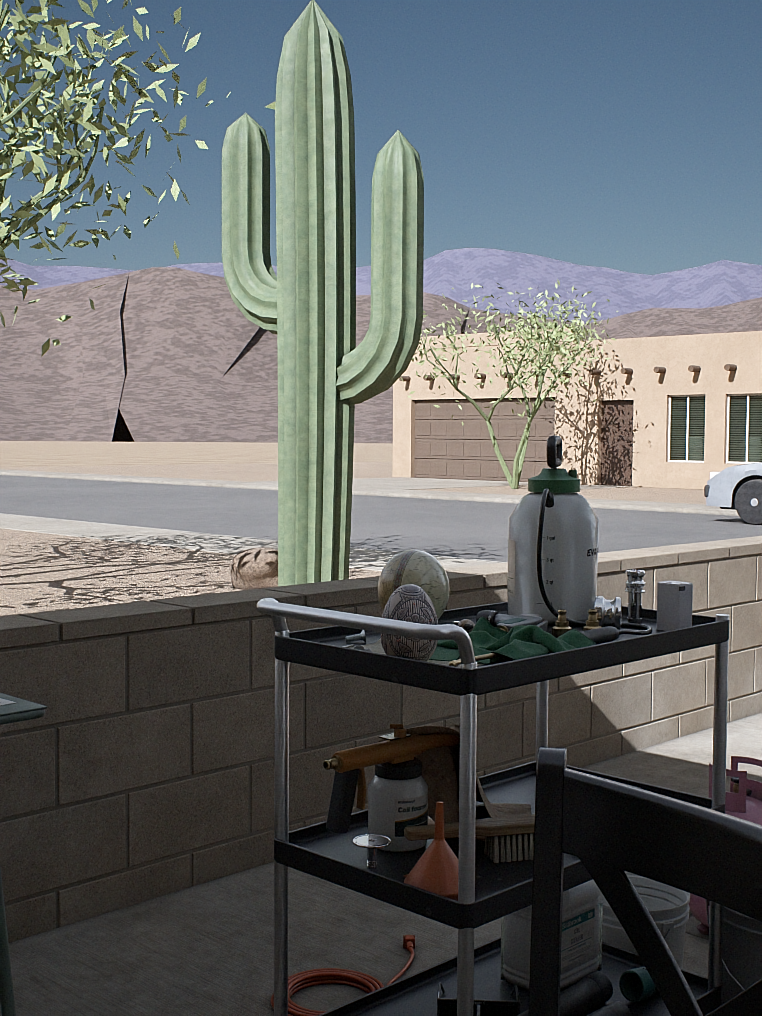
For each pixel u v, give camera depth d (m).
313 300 6.923
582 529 2.435
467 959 1.897
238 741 3.534
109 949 3.011
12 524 16.601
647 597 4.966
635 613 2.480
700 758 4.830
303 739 3.713
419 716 4.059
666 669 5.087
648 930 1.253
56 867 3.140
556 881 1.310
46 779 3.109
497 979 2.505
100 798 3.227
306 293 6.940
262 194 7.308
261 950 3.010
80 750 3.173
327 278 6.944
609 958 2.610
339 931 3.128
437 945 3.047
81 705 3.169
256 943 3.051
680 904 2.785
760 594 5.604
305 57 6.913
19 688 3.045
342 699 3.812
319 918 3.210
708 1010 2.402
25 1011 2.688
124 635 3.255
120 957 2.965
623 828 1.283
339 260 6.990
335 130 6.914
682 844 1.236
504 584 4.327
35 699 3.077
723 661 2.394
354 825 2.331
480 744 4.281
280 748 2.176
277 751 2.178
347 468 7.142
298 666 3.680
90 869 3.210
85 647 3.170
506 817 2.184
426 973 2.494
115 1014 2.676
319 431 6.968
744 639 5.524
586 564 2.446
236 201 7.276
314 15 6.978
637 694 4.945
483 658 2.001
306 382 6.969
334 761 2.112
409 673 1.947
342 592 3.786
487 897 1.918
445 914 1.913
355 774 2.135
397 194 6.802
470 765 1.880
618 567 4.807
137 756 3.295
